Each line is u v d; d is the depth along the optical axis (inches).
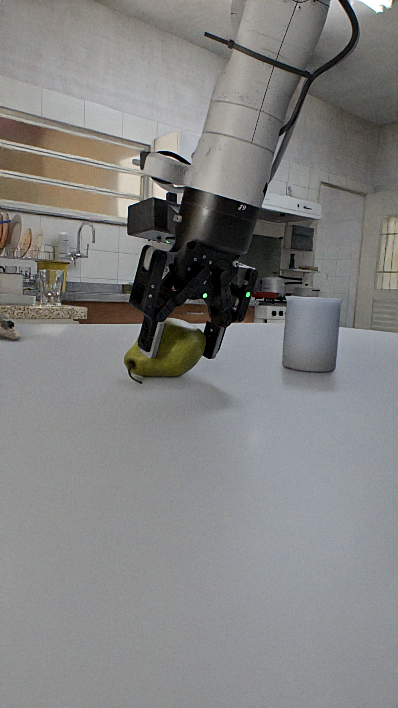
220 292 20.07
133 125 146.44
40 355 25.18
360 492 9.64
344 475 10.51
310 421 14.86
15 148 128.60
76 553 6.93
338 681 4.88
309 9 15.87
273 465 10.89
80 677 4.76
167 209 20.65
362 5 130.47
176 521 8.04
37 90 128.44
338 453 11.96
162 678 4.80
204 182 17.81
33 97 128.04
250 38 16.25
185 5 134.77
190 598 6.06
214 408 15.85
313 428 14.09
